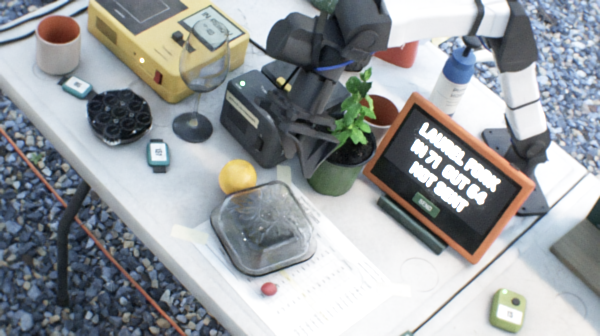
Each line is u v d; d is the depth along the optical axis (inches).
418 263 59.36
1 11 107.11
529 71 55.77
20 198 90.77
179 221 57.52
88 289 86.09
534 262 61.45
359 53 50.35
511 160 64.44
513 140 62.59
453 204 59.46
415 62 71.85
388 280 57.95
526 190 56.76
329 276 57.21
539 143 61.37
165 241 56.34
